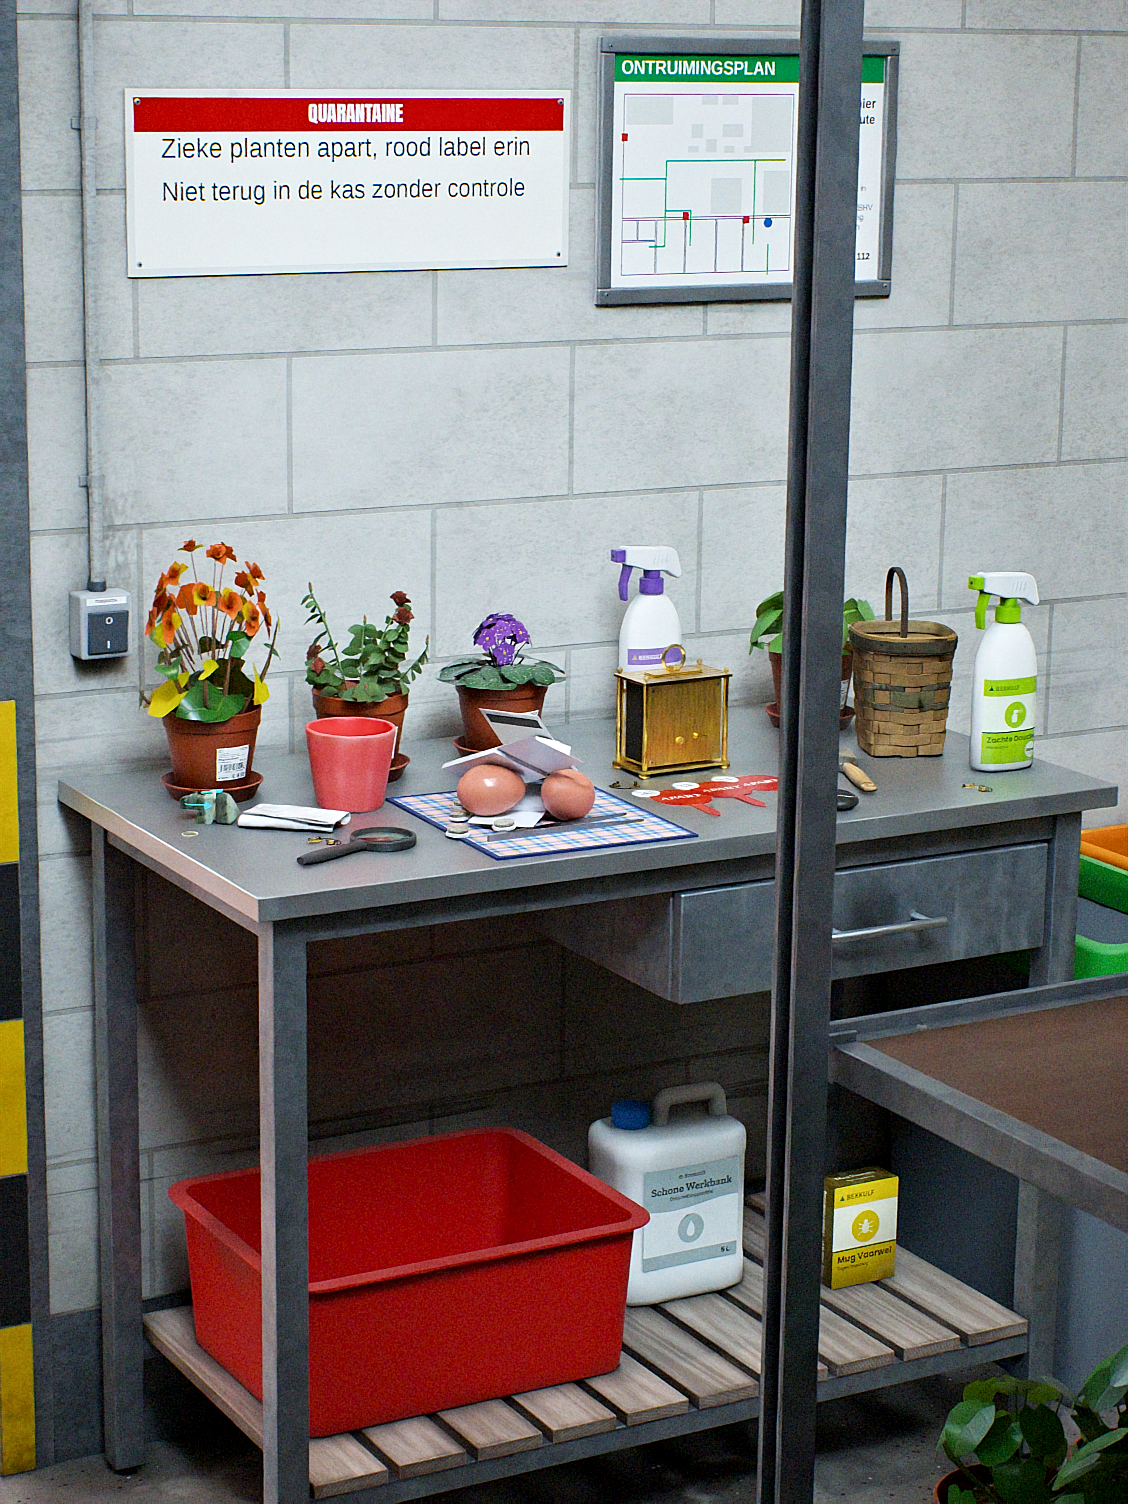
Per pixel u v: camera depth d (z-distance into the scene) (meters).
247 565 3.645
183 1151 3.983
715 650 4.227
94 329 3.677
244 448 3.825
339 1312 3.573
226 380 3.795
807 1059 2.167
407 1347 3.633
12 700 3.735
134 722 3.828
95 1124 3.914
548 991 4.207
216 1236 3.685
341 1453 3.575
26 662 3.736
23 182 3.620
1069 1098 2.091
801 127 2.038
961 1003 2.258
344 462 3.896
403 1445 3.596
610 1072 4.285
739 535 4.208
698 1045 4.349
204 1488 3.921
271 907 3.284
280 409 3.839
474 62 3.872
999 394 4.374
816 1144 2.187
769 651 4.101
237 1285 3.701
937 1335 3.923
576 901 3.513
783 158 4.114
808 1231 2.199
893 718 3.937
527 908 3.483
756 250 4.123
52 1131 3.887
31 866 3.794
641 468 4.111
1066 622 4.518
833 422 2.069
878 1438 4.088
